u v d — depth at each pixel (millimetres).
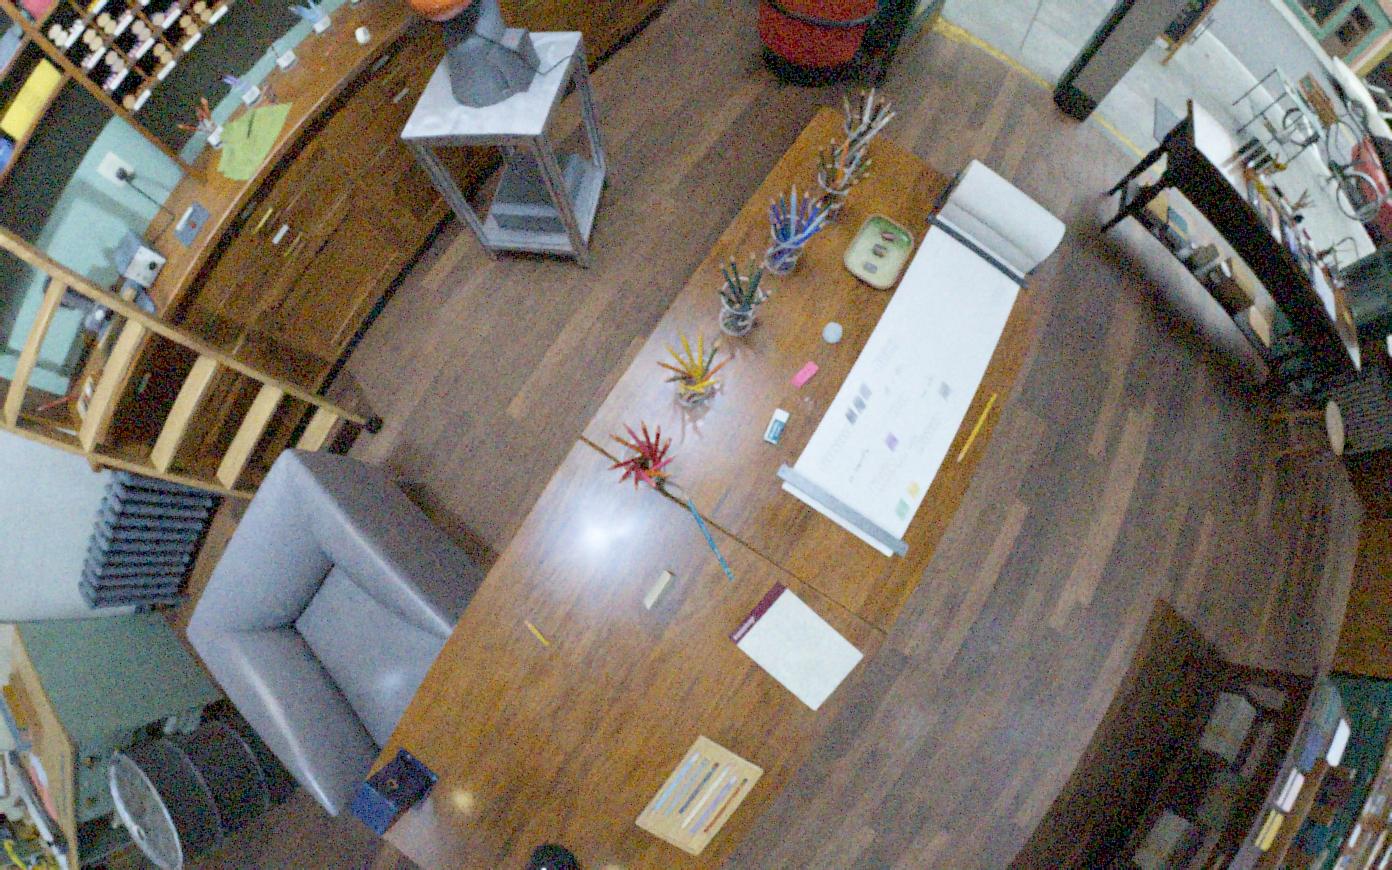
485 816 742
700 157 1952
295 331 1446
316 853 1471
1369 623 1286
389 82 1182
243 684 945
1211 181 1255
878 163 945
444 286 1858
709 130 1977
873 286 884
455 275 1866
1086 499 1729
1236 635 1611
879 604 807
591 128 1576
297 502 1055
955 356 876
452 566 1232
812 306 890
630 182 1930
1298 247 1122
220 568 974
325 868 1458
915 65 2075
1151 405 1795
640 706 781
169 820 821
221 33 790
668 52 2062
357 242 1497
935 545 823
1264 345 1663
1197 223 1981
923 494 836
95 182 692
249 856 1435
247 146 950
